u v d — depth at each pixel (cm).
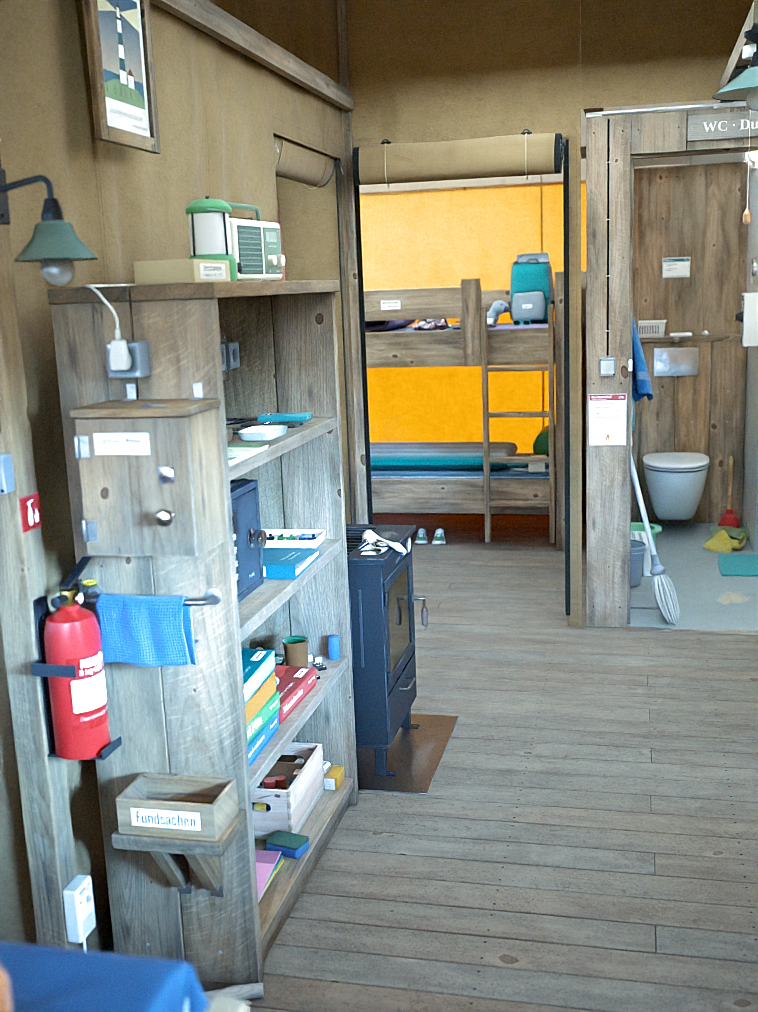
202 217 235.6
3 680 223.5
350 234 455.5
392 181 440.0
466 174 432.0
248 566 250.0
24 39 217.9
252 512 252.3
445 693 403.7
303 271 467.1
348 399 470.3
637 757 343.7
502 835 298.7
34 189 222.5
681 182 639.7
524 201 671.5
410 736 365.7
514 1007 227.8
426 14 433.6
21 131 217.9
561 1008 226.9
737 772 330.8
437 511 623.7
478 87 436.0
